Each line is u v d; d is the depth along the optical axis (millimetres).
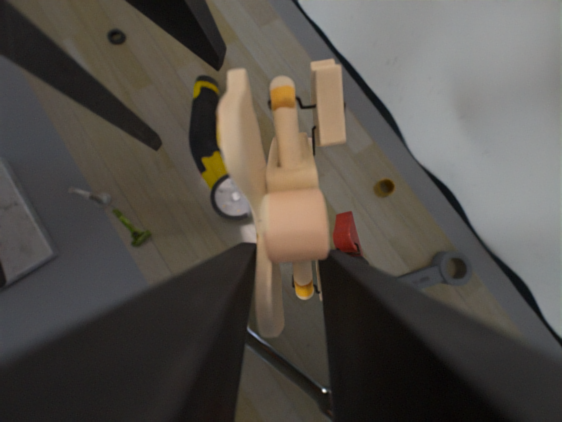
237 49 439
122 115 82
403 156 431
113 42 417
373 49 399
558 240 310
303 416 344
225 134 54
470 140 334
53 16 422
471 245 412
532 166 299
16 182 365
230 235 380
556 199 290
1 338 334
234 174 60
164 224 375
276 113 81
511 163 317
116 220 371
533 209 317
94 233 368
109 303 353
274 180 83
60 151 385
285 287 373
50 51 64
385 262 392
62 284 352
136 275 362
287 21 462
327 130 85
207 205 386
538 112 258
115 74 412
